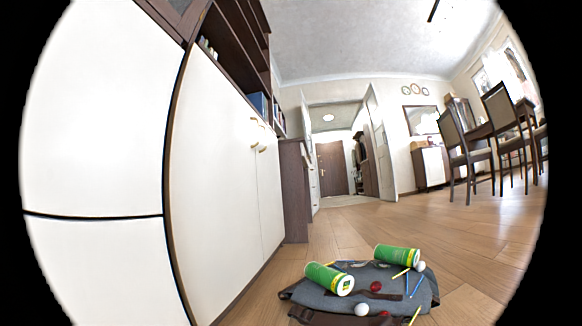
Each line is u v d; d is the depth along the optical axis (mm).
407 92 2904
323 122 6008
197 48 323
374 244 808
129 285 86
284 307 387
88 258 51
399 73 2937
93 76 69
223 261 355
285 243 1099
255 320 321
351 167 6138
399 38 1933
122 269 88
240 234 473
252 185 628
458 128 894
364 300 303
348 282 355
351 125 6195
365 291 320
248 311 364
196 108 336
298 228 1099
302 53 2620
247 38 899
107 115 100
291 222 1117
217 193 393
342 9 1607
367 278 404
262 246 634
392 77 3043
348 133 6366
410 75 2904
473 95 1843
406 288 274
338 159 6298
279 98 3466
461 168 1986
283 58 2734
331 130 6536
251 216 577
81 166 68
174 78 207
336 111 5125
